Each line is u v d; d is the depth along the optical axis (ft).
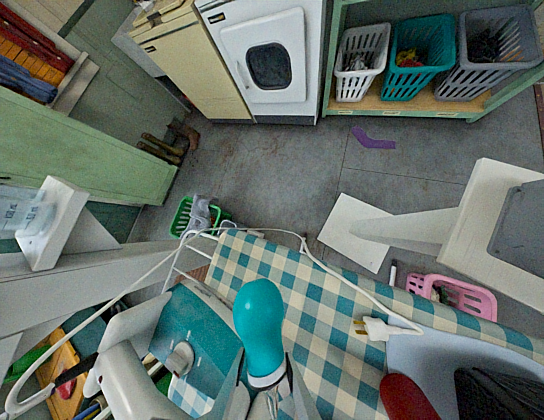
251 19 2.165
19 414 2.317
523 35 2.160
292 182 3.951
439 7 2.693
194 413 0.729
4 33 2.341
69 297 0.719
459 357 0.508
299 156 4.102
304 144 4.158
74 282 0.727
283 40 2.245
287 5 1.906
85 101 3.708
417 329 0.542
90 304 0.807
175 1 2.236
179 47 2.889
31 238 0.692
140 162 4.229
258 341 0.356
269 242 0.884
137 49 3.769
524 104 2.799
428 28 2.810
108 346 0.513
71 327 3.398
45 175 2.719
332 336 0.647
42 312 0.640
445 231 0.930
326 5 2.056
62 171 2.911
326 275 0.721
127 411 0.391
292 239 3.540
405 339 0.568
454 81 2.648
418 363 0.538
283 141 4.413
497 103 2.520
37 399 0.369
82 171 3.182
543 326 2.007
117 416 0.389
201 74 3.420
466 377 0.442
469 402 0.429
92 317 0.515
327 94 3.437
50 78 3.125
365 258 2.944
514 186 0.645
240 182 4.494
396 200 3.083
